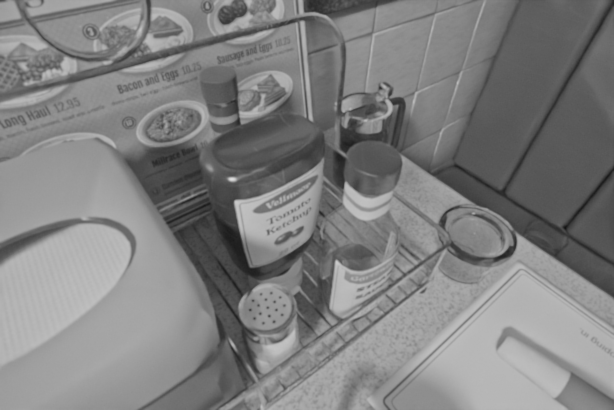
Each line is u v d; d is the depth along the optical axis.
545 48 0.712
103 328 0.160
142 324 0.162
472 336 0.368
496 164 0.892
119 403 0.165
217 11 0.329
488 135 0.878
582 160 0.739
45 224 0.201
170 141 0.360
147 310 0.167
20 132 0.284
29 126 0.285
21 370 0.147
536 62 0.734
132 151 0.342
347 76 0.603
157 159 0.361
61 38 0.272
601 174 0.725
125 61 0.234
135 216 0.206
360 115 0.425
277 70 0.394
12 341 0.178
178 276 0.180
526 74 0.758
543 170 0.808
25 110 0.279
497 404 0.325
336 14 0.514
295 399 0.326
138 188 0.227
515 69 0.771
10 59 0.260
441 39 0.706
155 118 0.341
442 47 0.724
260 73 0.384
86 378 0.149
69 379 0.146
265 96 0.401
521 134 0.815
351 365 0.348
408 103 0.767
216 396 0.229
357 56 0.589
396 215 0.482
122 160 0.246
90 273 0.205
